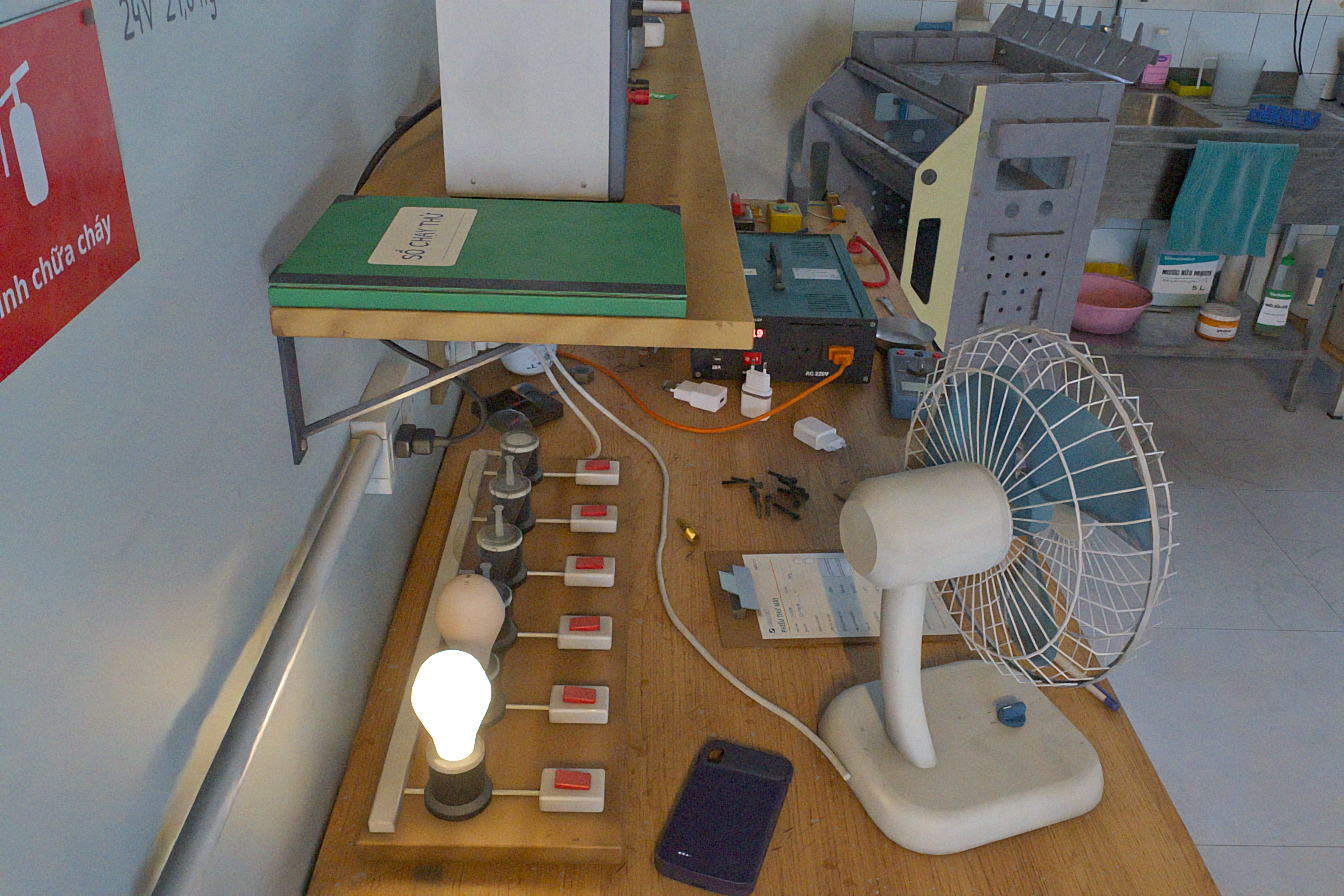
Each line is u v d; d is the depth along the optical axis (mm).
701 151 1009
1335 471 3140
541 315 672
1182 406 3460
